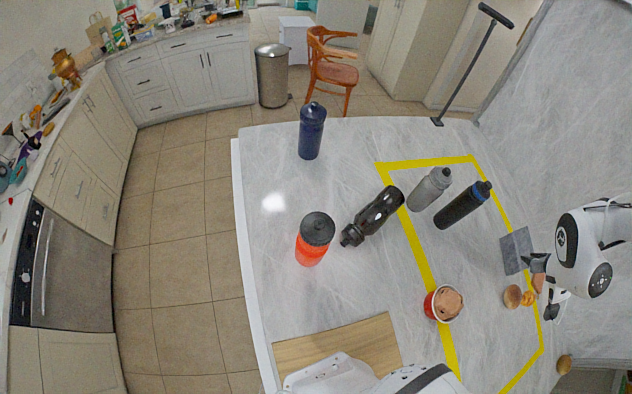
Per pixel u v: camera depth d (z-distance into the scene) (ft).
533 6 2.701
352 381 1.038
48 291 1.622
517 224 2.178
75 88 2.624
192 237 4.496
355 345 1.473
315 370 1.340
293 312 1.601
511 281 1.783
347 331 1.526
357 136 2.580
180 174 5.260
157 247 4.286
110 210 3.984
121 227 4.386
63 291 1.972
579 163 1.302
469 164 2.588
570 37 0.803
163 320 3.560
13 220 1.213
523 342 1.396
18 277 1.090
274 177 2.191
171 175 5.225
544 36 1.163
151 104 5.262
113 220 4.028
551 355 1.210
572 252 0.617
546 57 1.304
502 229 2.117
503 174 2.609
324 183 2.202
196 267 4.192
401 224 2.046
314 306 1.635
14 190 1.413
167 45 3.951
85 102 2.861
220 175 5.330
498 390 1.154
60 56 1.830
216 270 4.213
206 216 4.767
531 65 1.621
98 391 1.693
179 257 4.247
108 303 3.122
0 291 0.755
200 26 3.785
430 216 2.117
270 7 14.075
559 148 1.605
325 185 2.191
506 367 1.280
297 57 7.648
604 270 0.379
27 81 1.760
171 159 5.478
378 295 1.705
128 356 2.995
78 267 2.537
